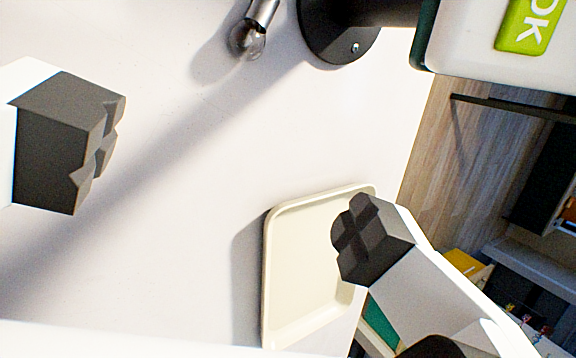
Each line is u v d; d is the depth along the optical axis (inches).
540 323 149.59
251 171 9.63
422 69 4.19
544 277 134.12
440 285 2.45
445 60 3.43
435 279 2.47
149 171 7.80
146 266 8.86
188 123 7.87
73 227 7.31
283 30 8.33
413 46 4.18
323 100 10.13
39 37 5.65
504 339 2.05
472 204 121.53
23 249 6.89
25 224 6.72
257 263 11.51
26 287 7.25
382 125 12.44
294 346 15.61
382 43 10.61
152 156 7.69
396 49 11.13
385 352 86.26
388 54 11.00
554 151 130.65
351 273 2.75
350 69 10.26
